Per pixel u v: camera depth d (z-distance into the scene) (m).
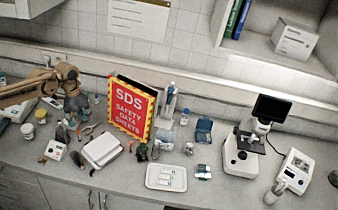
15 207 1.288
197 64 1.199
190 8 1.022
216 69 1.205
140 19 1.076
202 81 1.197
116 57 1.204
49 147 0.978
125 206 1.042
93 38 1.163
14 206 1.280
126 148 1.106
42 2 0.819
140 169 1.027
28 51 1.182
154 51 1.178
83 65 1.208
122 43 1.166
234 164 1.079
